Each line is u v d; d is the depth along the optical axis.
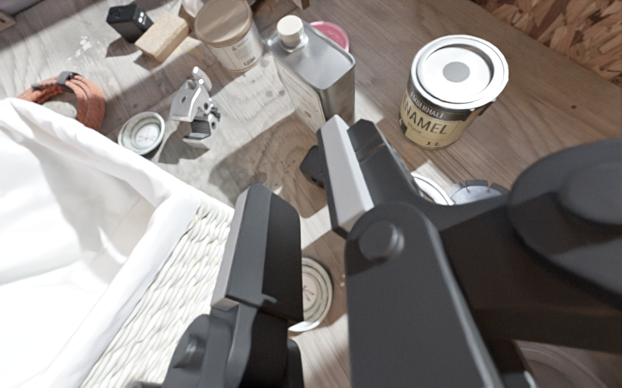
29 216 0.316
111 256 0.404
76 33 0.629
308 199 0.407
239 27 0.439
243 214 0.066
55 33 0.638
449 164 0.390
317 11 0.537
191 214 0.230
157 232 0.203
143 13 0.558
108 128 0.520
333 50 0.291
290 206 0.085
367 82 0.461
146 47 0.538
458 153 0.393
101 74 0.573
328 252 0.376
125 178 0.247
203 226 0.261
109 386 0.236
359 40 0.495
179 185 0.215
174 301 0.269
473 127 0.403
